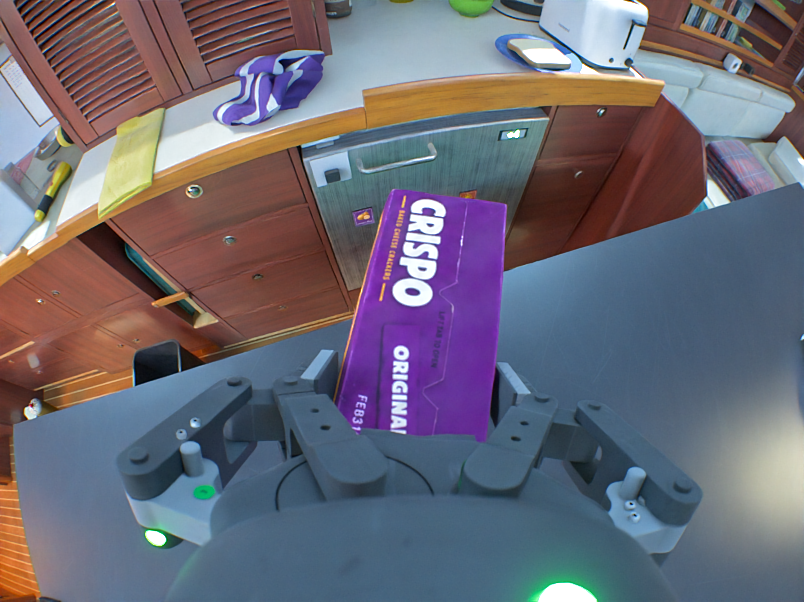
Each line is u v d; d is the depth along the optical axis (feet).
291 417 0.270
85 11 0.939
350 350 0.471
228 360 1.175
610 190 2.990
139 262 2.321
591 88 1.814
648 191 2.489
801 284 1.266
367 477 0.187
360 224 2.574
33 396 3.593
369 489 0.185
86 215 1.517
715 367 1.110
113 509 0.915
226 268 2.617
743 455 0.941
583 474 0.317
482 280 0.504
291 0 1.523
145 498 0.178
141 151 1.638
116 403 1.095
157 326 3.366
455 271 0.509
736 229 1.413
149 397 1.111
